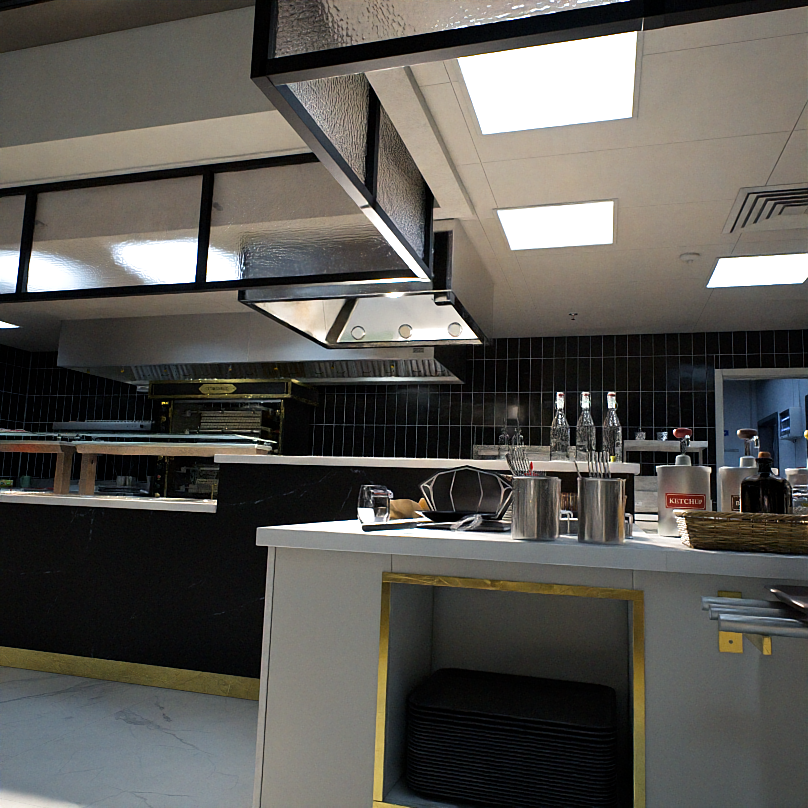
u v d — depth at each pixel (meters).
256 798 1.483
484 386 6.193
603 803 1.320
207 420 6.829
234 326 5.630
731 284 4.444
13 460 7.496
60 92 3.513
